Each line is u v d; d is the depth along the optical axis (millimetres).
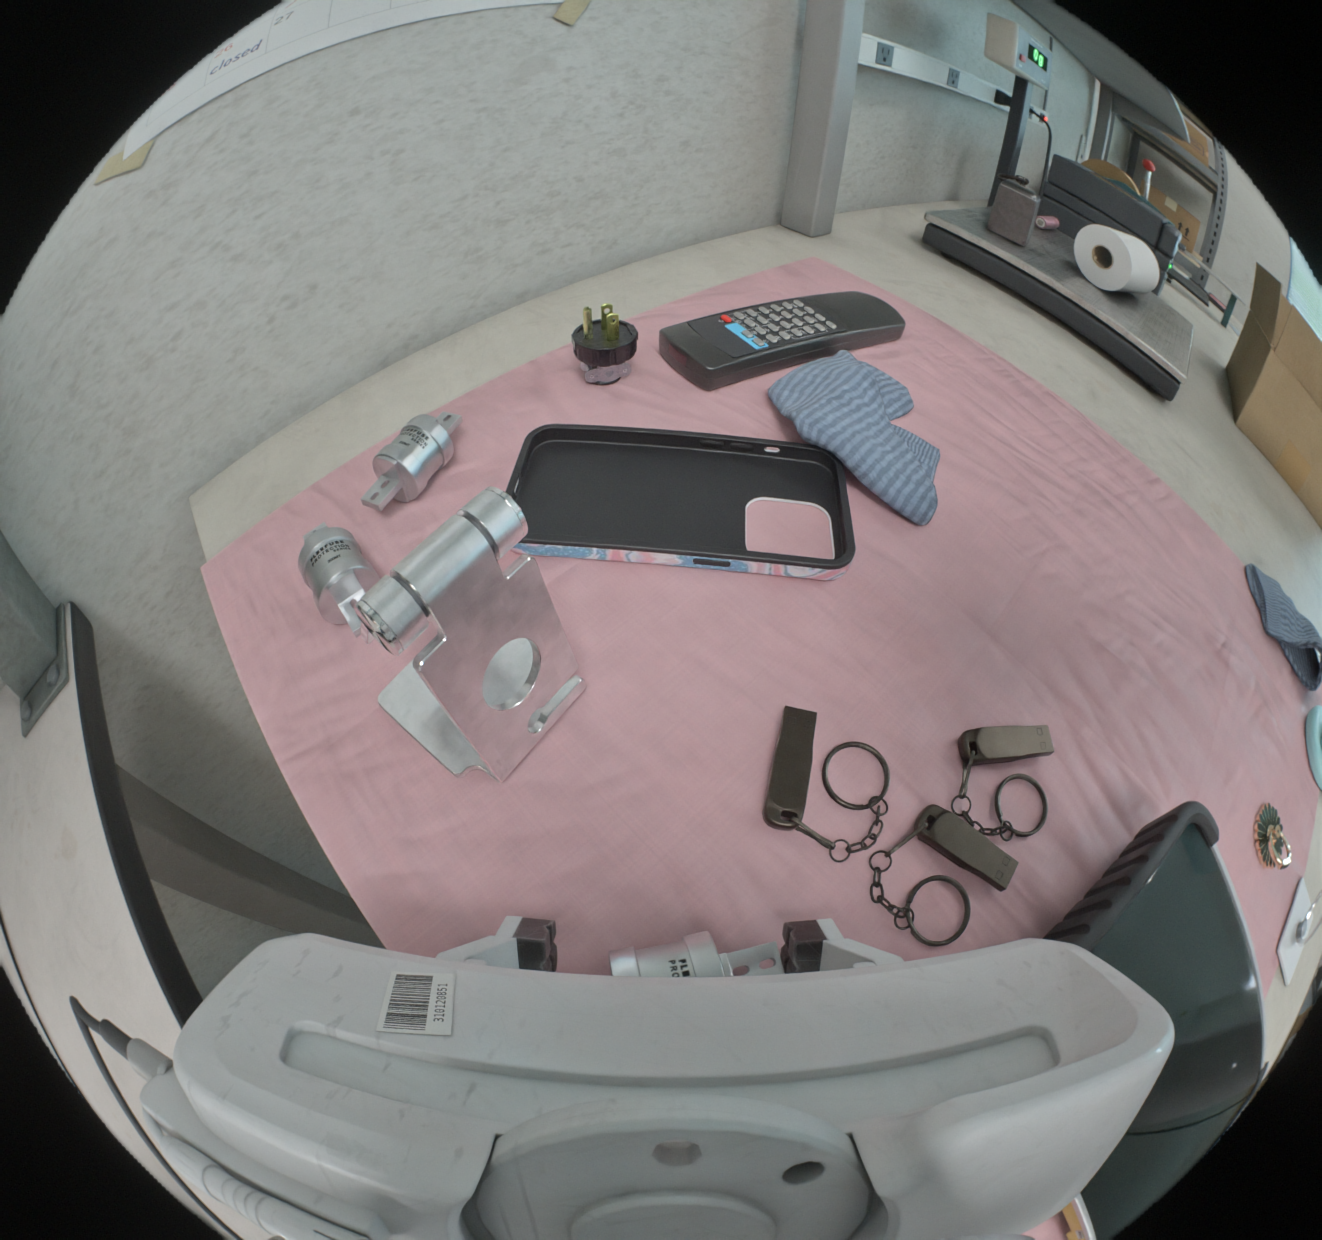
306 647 229
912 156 560
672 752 214
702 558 248
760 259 439
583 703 222
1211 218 1020
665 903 186
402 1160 55
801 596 251
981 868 184
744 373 323
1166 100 276
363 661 227
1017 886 187
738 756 214
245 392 286
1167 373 370
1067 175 536
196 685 382
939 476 298
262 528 265
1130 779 208
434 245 316
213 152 154
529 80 257
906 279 445
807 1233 59
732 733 218
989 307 437
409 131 238
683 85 325
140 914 164
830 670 233
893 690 229
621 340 300
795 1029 99
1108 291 432
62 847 162
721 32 292
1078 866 189
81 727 198
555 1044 93
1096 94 699
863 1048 90
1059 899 183
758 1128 59
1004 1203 51
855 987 112
